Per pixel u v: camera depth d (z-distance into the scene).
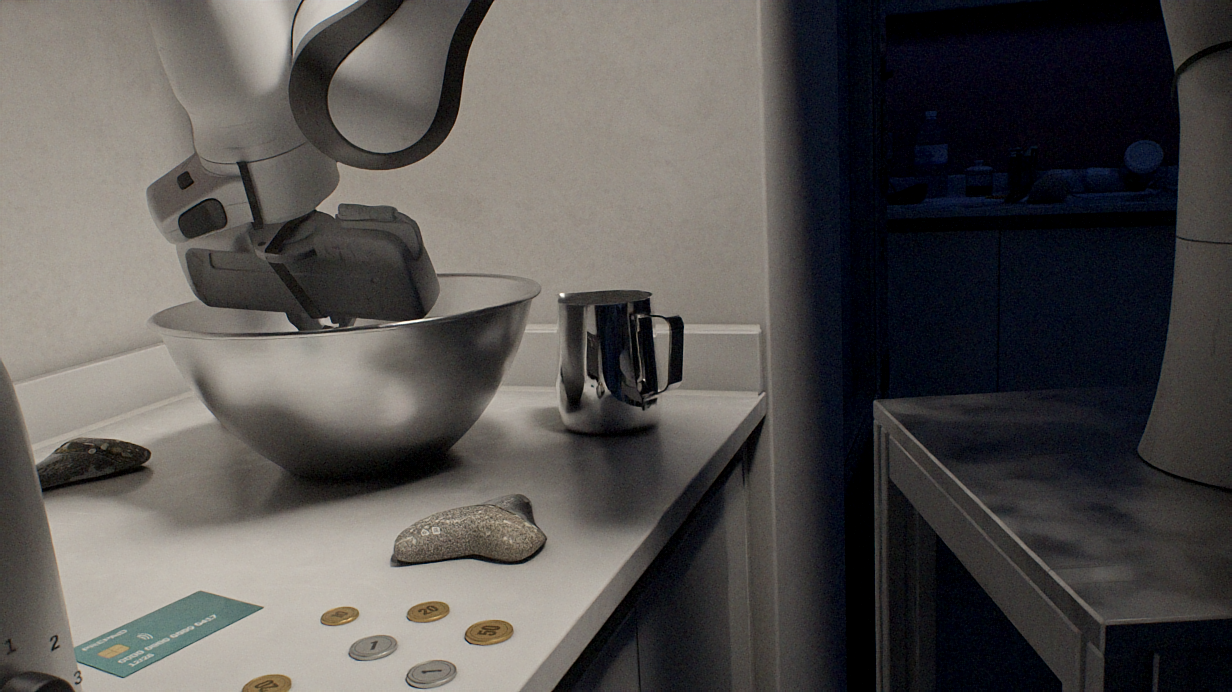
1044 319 2.916
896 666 0.867
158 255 1.115
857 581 1.606
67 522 0.745
